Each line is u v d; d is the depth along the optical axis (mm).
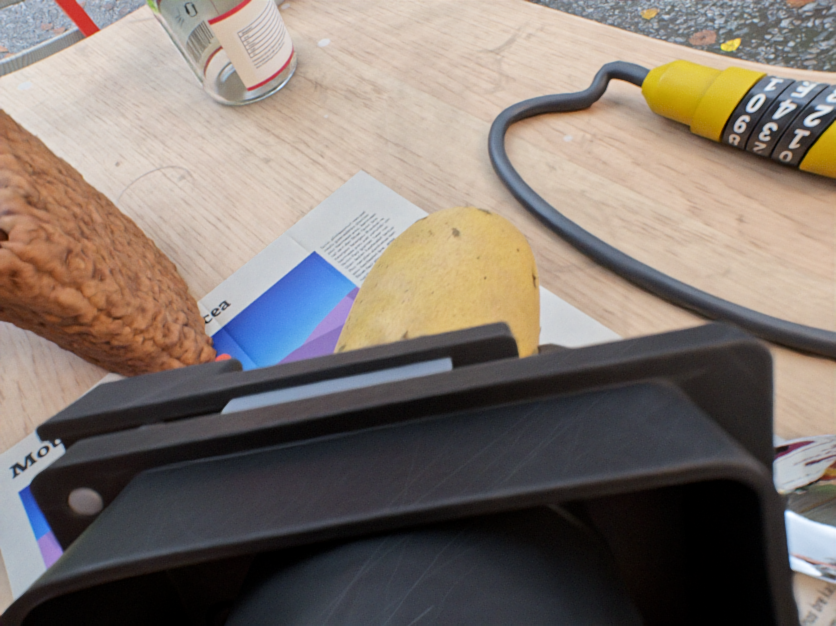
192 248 305
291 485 62
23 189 183
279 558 59
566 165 276
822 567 162
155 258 260
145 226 324
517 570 50
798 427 187
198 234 310
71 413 91
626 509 74
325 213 296
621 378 67
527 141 292
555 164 278
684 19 1526
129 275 218
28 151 210
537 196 257
